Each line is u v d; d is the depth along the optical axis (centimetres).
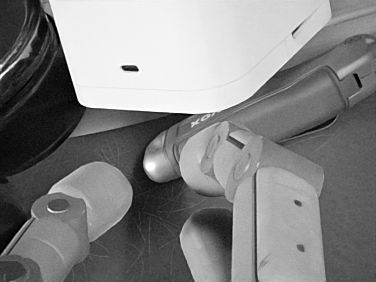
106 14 34.4
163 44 33.7
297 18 37.7
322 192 36.1
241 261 19.0
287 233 19.2
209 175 25.1
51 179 43.1
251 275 18.4
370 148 36.4
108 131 43.6
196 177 26.4
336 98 36.2
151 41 33.9
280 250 18.7
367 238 33.9
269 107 36.3
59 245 25.1
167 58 33.9
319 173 21.8
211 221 27.9
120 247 38.7
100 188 27.2
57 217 25.9
